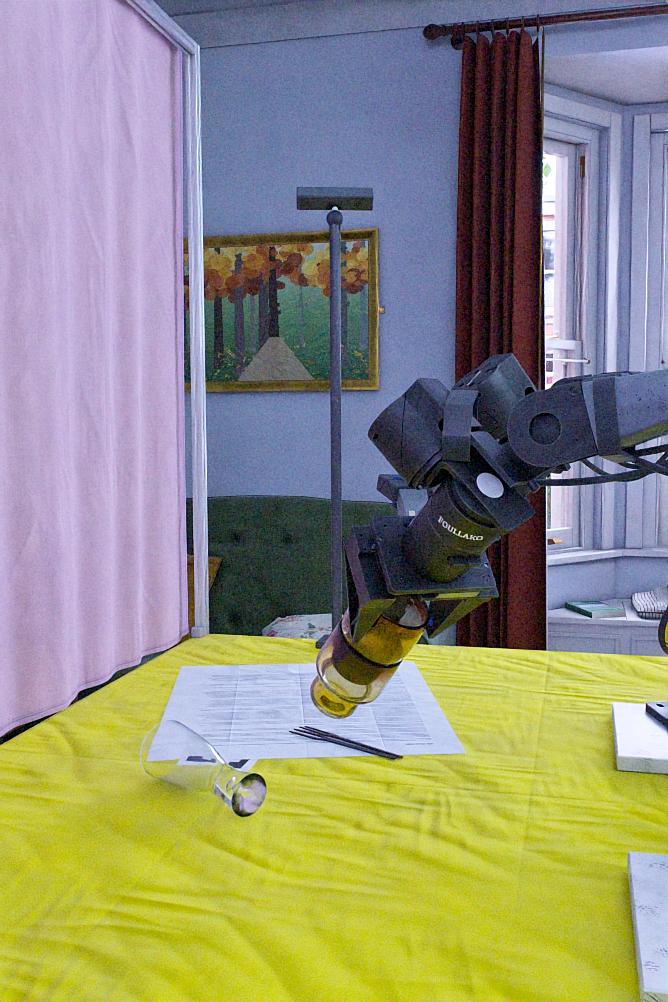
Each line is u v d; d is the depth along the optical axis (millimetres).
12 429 1206
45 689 1269
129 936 728
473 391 797
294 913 761
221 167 3539
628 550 3852
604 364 3788
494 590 863
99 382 1406
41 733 1201
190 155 1672
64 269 1307
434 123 3351
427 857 856
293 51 3444
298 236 3480
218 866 841
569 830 911
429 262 3393
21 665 1233
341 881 813
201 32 3490
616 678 1440
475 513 751
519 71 3102
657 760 1051
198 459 1717
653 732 1138
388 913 760
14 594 1219
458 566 790
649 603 3543
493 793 1002
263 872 830
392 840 891
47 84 1258
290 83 3456
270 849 874
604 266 3758
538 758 1104
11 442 1206
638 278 3791
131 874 827
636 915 720
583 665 1517
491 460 750
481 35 3124
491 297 3180
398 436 776
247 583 3392
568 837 896
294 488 3573
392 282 3429
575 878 816
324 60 3421
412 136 3372
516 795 996
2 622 1195
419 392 774
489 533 765
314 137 3451
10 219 1190
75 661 1360
